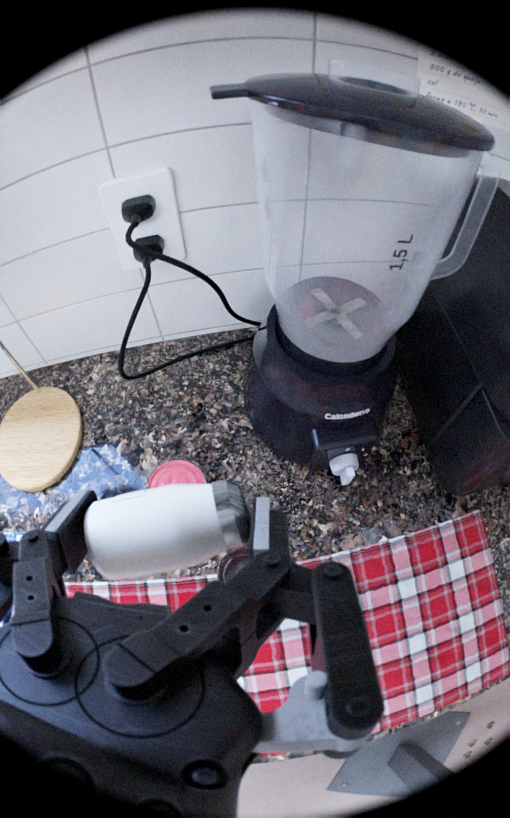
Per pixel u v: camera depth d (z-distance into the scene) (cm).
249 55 19.5
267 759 27.2
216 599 8.7
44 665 5.9
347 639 7.7
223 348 52.2
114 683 5.6
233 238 39.4
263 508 14.0
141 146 26.7
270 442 41.3
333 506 41.7
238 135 27.7
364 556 38.7
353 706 5.6
